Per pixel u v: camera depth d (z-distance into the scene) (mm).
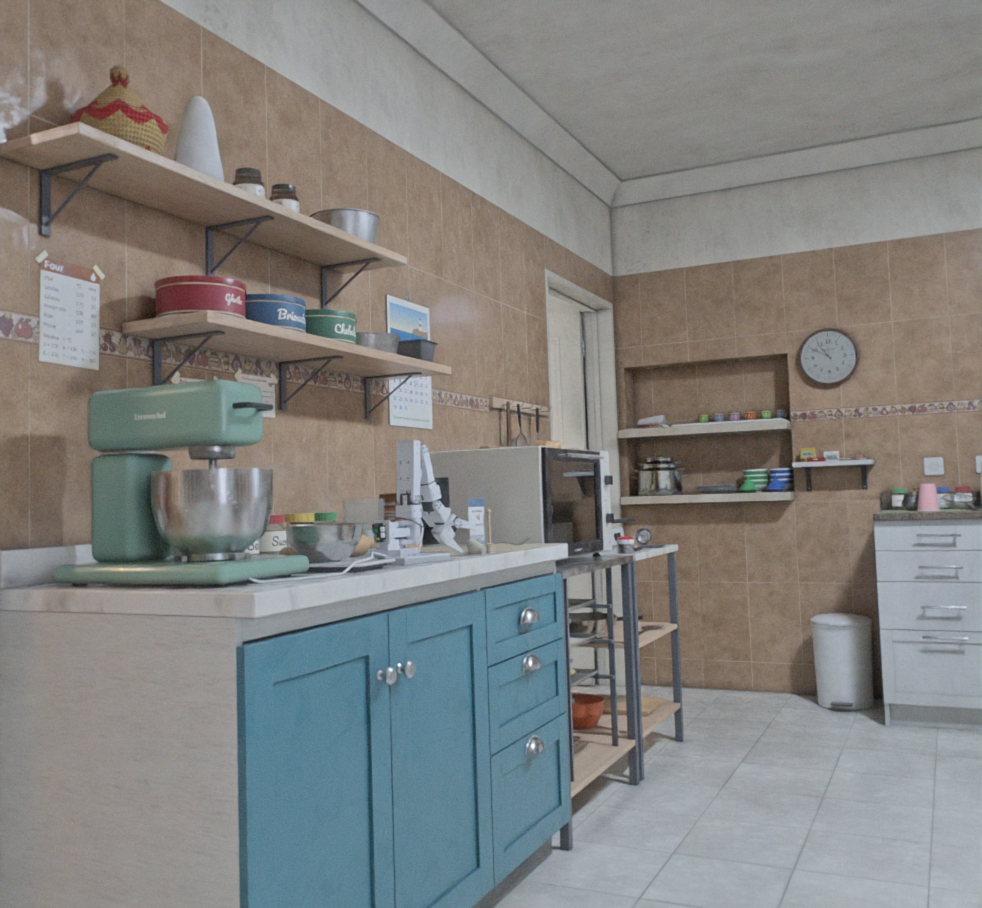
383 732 1900
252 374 2505
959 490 4394
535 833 2533
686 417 5291
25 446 1878
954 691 3994
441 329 3466
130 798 1633
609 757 3183
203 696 1575
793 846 2770
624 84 4006
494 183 3959
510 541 2955
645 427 5071
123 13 2172
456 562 2170
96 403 1858
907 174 4701
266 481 1792
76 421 1991
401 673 1973
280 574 1796
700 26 3525
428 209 3429
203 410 1754
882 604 4120
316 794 1707
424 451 2237
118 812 1644
